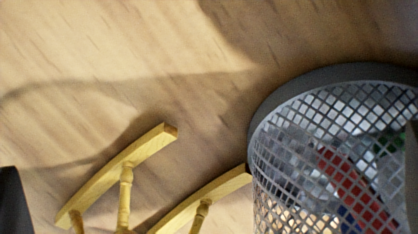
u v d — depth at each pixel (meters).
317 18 0.329
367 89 0.351
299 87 0.345
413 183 0.160
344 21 0.329
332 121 0.330
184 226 0.423
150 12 0.328
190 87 0.355
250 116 0.367
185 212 0.406
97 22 0.331
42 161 0.390
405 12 0.326
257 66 0.347
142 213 0.416
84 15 0.329
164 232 0.416
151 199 0.408
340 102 0.356
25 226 0.166
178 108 0.364
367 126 0.366
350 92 0.336
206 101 0.361
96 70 0.349
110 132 0.375
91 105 0.364
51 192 0.405
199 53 0.342
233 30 0.333
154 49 0.341
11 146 0.383
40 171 0.395
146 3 0.324
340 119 0.363
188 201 0.404
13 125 0.373
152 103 0.362
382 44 0.337
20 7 0.326
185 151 0.384
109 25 0.332
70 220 0.399
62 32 0.335
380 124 0.365
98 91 0.358
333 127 0.367
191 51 0.341
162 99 0.361
